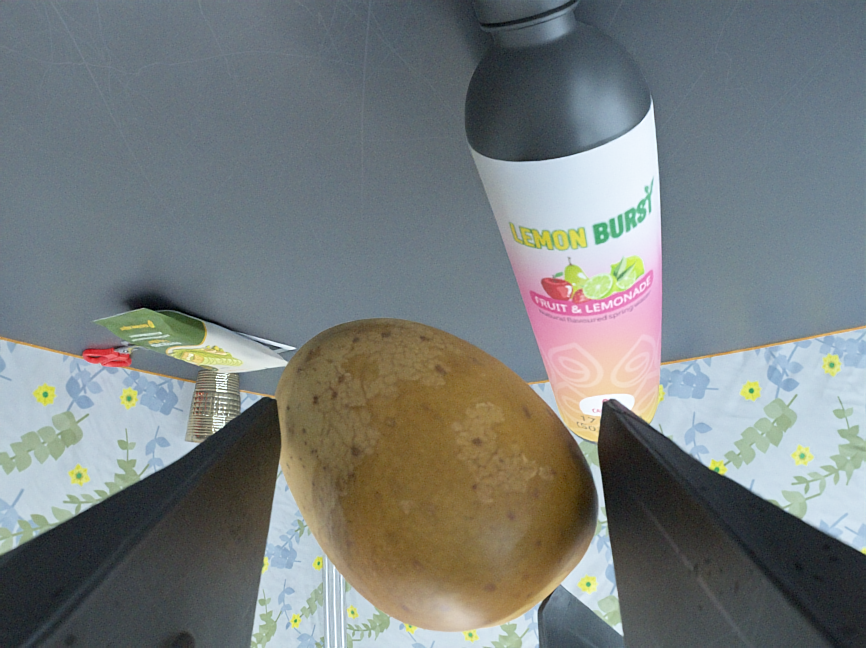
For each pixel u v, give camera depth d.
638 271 0.132
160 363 0.513
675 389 0.556
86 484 0.451
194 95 0.139
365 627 0.702
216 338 0.364
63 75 0.119
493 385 0.083
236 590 0.068
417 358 0.087
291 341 0.431
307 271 0.282
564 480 0.074
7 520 0.367
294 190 0.199
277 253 0.257
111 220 0.209
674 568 0.058
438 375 0.083
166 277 0.280
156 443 0.546
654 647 0.060
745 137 0.160
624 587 0.073
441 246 0.256
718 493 0.055
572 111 0.096
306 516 0.092
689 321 0.401
